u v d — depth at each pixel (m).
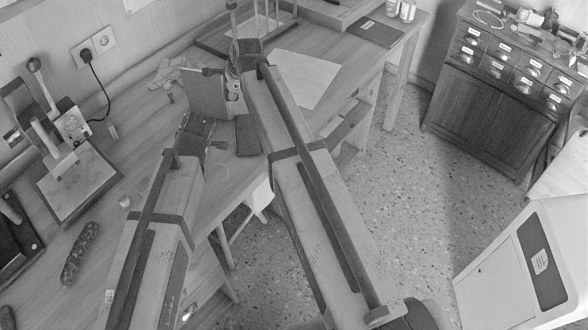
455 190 1.988
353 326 0.361
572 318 0.971
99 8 0.965
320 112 1.125
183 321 1.097
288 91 0.591
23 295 0.718
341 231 0.399
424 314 0.361
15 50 0.792
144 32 1.175
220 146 0.800
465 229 1.825
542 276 0.945
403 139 2.233
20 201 0.898
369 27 1.426
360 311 0.371
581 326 1.422
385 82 2.588
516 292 1.083
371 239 0.425
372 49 1.354
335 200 0.457
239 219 1.873
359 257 0.383
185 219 0.516
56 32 0.879
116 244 0.831
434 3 2.045
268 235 1.817
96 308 0.721
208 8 1.369
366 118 1.858
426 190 1.989
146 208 0.451
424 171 2.075
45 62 0.897
